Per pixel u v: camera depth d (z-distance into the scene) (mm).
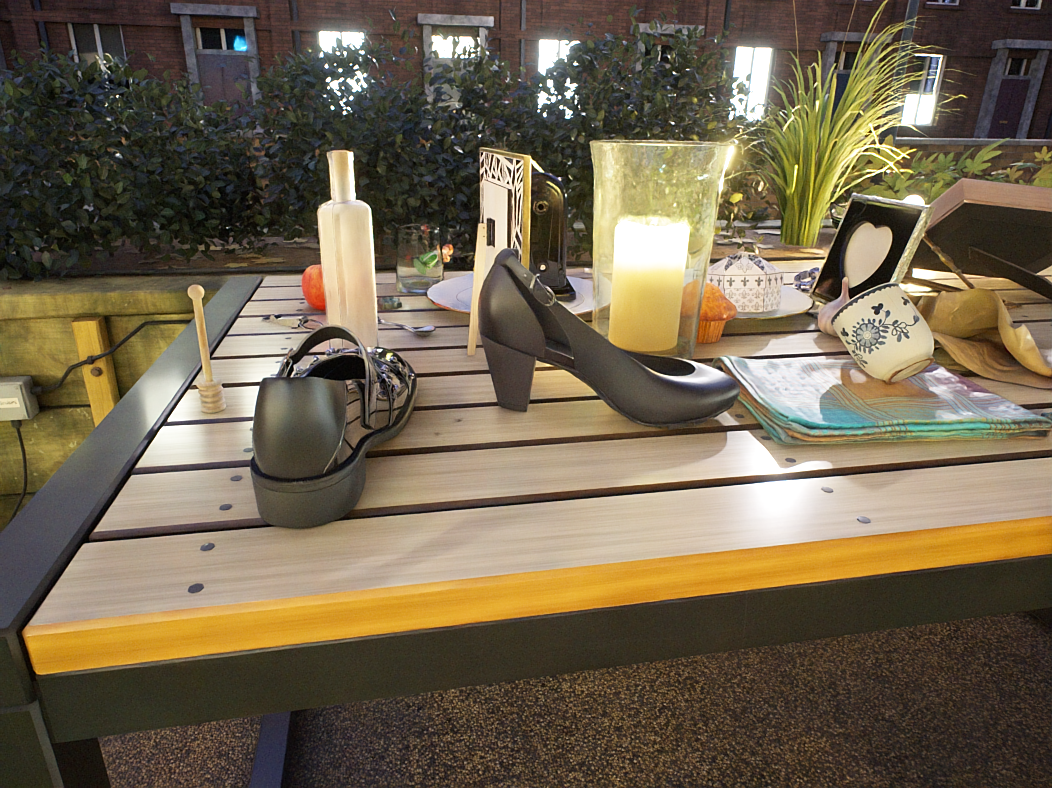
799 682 1300
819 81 1745
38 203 1443
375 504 453
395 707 1231
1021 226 998
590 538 420
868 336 627
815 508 457
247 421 583
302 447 406
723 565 409
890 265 837
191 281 1478
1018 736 1192
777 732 1192
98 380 1411
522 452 527
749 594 427
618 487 480
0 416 1396
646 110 1643
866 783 1102
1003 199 956
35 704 357
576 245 1708
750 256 874
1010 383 686
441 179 1635
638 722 1208
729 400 571
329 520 429
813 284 1027
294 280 1078
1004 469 513
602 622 412
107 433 548
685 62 1609
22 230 1451
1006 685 1300
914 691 1283
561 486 479
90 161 1473
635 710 1233
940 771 1125
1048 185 2184
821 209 1963
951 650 1386
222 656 370
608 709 1234
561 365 568
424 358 732
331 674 388
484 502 462
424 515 442
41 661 346
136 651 354
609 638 418
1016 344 686
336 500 428
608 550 409
